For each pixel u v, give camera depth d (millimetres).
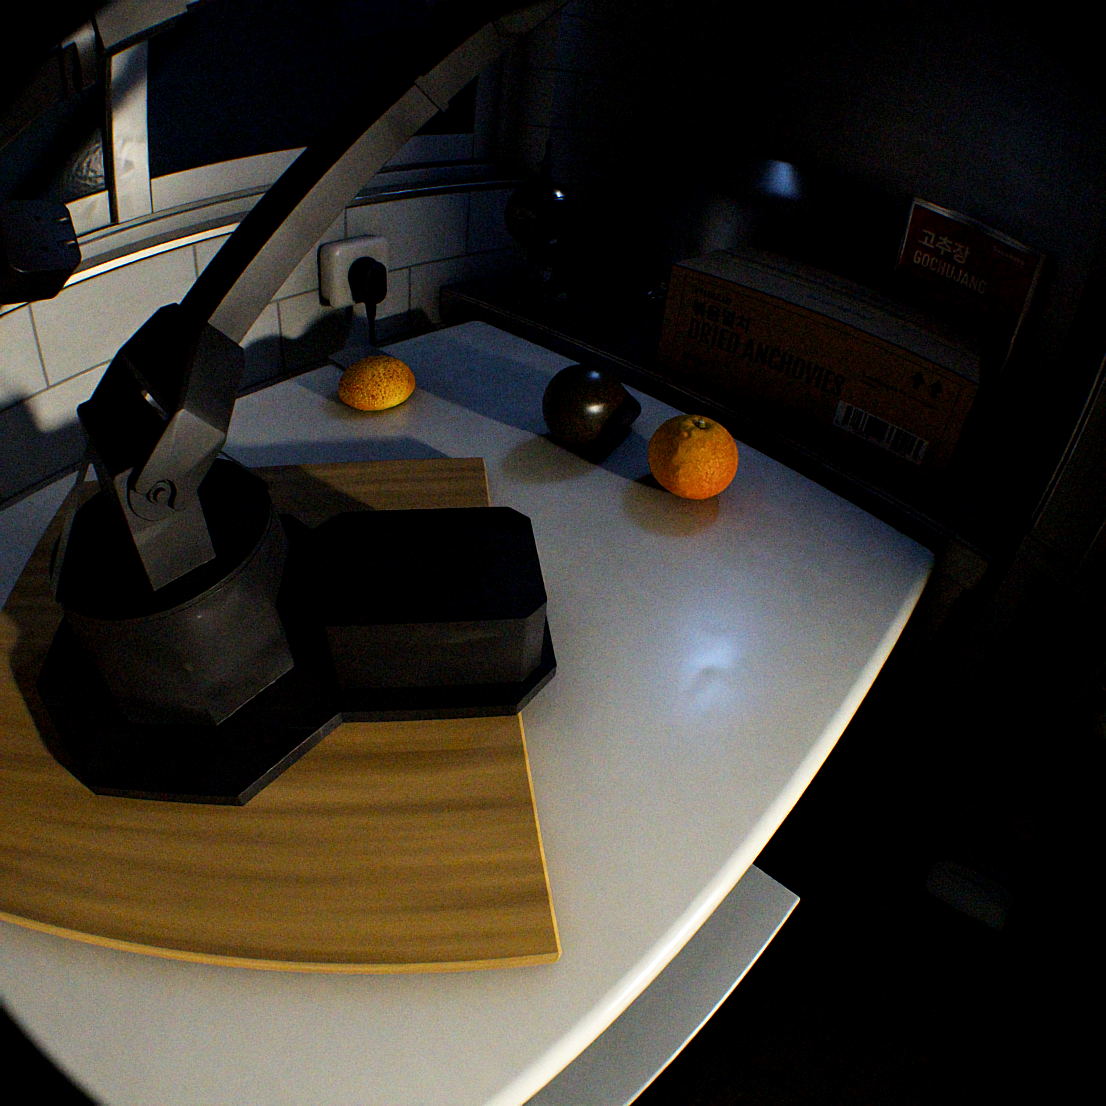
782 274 650
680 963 243
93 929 182
